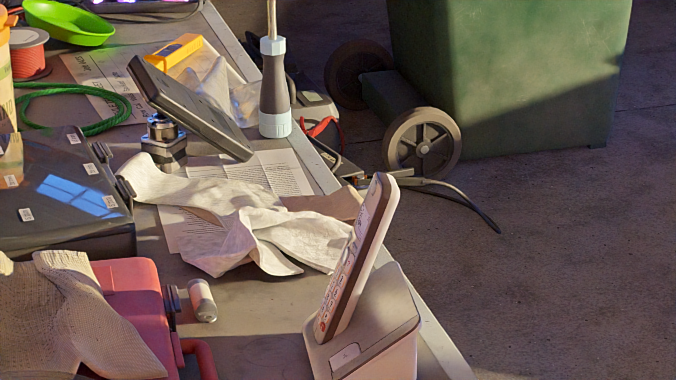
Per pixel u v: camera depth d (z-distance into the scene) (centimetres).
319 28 514.6
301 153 197.3
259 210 168.8
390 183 147.3
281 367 151.5
